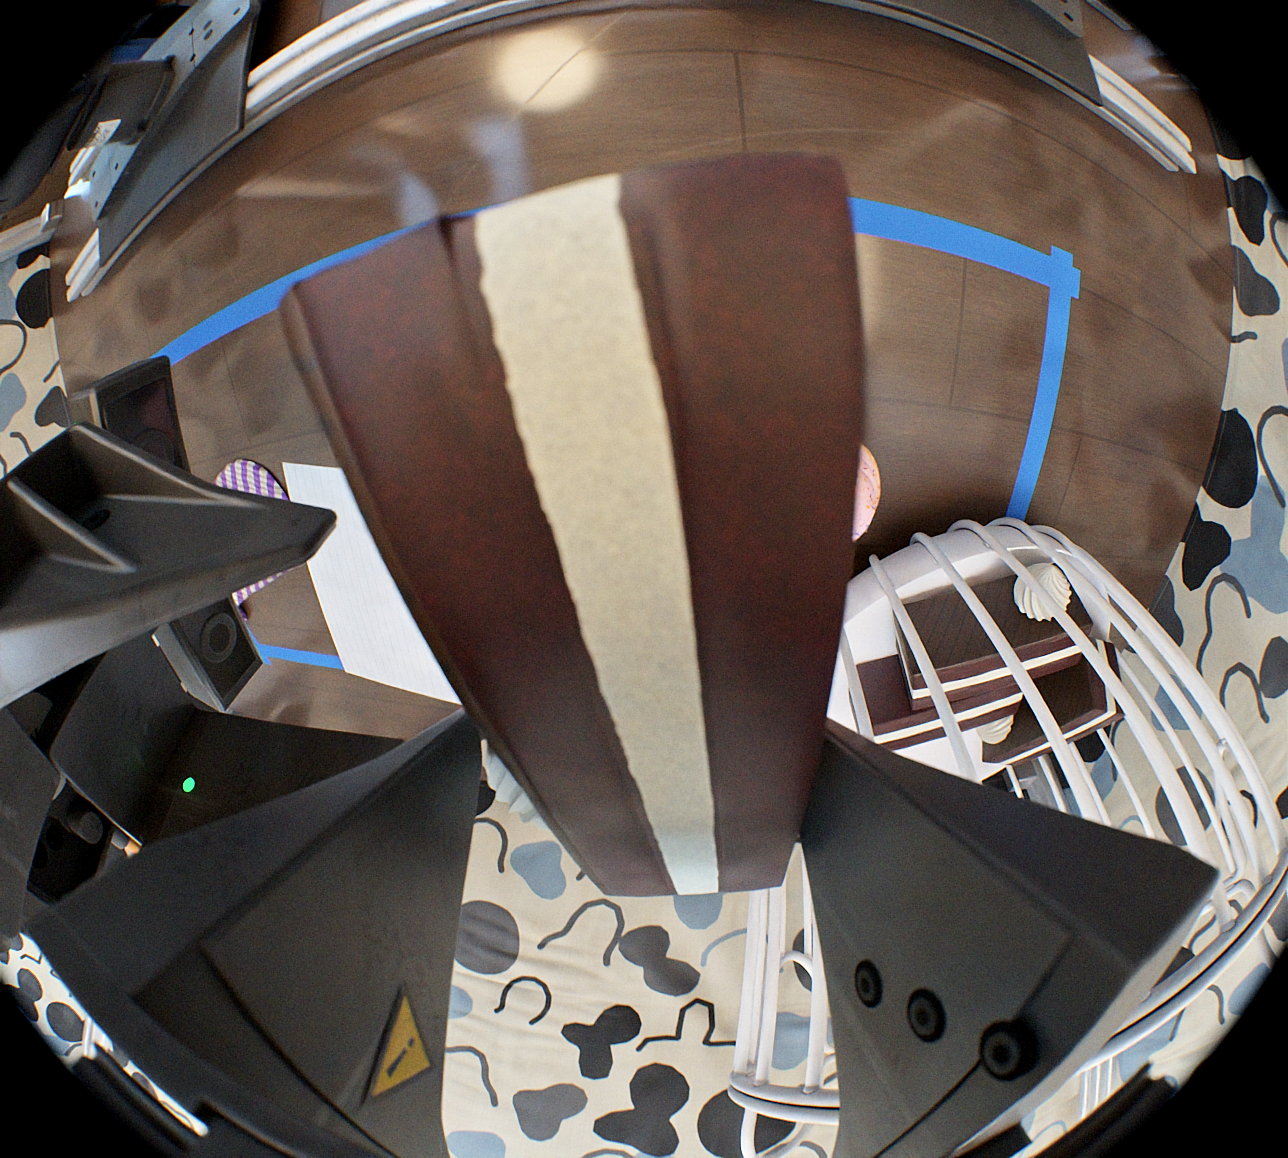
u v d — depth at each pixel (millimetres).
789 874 355
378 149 135
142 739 71
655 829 65
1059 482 199
